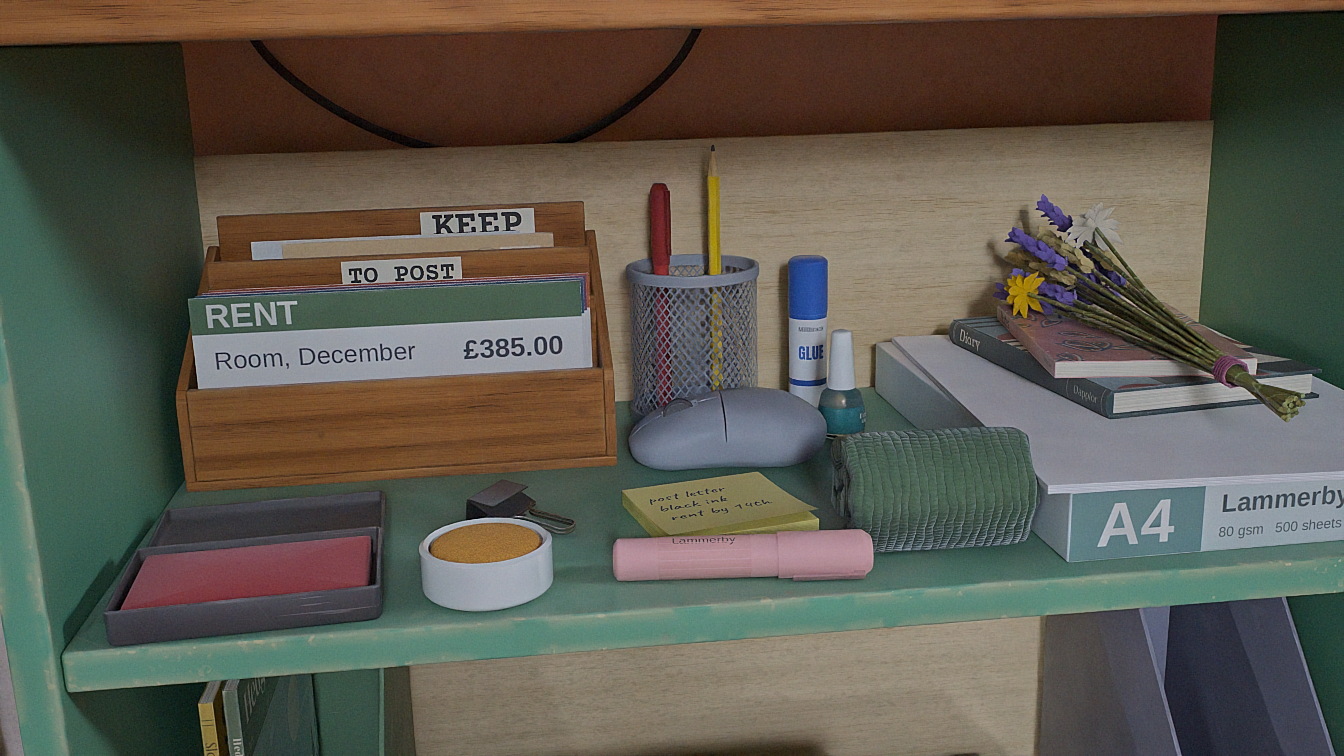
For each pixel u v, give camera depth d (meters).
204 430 0.739
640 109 0.899
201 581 0.587
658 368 0.823
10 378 0.517
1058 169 0.908
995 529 0.625
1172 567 0.610
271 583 0.582
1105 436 0.675
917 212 0.904
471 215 0.851
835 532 0.607
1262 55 0.851
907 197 0.900
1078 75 0.930
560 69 0.886
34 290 0.548
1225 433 0.675
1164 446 0.657
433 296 0.748
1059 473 0.622
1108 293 0.766
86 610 0.590
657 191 0.833
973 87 0.923
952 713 1.004
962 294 0.922
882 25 0.905
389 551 0.654
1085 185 0.913
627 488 0.735
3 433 0.521
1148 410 0.710
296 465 0.750
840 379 0.803
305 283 0.808
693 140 0.873
